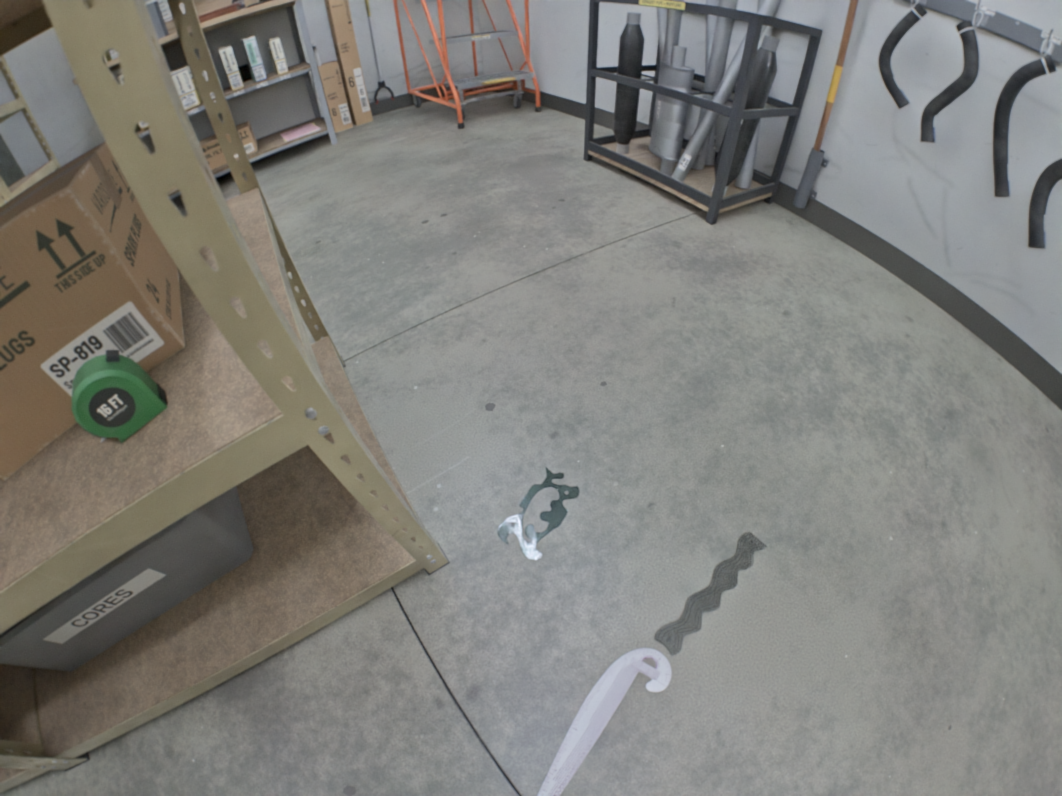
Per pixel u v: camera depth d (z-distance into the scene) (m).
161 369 0.328
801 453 0.809
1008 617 0.542
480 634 0.608
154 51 0.110
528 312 1.072
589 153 1.693
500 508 0.745
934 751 0.427
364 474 0.400
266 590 0.556
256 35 1.649
